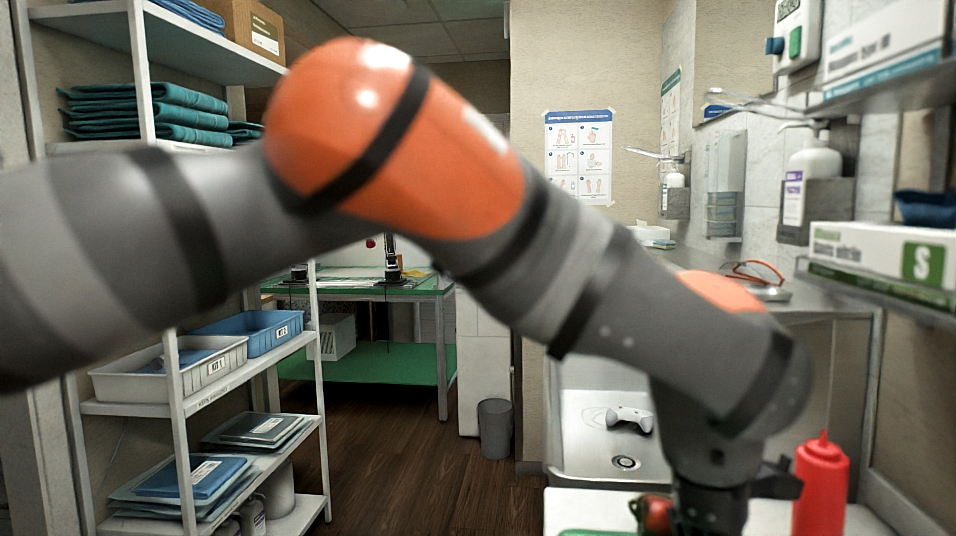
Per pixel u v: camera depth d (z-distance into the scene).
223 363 1.420
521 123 2.147
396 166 0.301
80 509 1.265
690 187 1.638
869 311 0.724
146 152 0.315
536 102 2.127
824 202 0.770
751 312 0.438
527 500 2.166
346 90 0.291
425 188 0.311
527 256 0.363
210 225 0.313
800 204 0.789
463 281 0.372
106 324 0.287
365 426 2.904
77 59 1.271
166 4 1.214
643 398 1.799
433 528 1.994
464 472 2.397
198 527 1.294
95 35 1.249
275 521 1.848
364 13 2.631
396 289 2.845
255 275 0.372
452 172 0.316
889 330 0.699
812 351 0.741
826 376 0.743
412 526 2.009
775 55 0.959
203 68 1.580
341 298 2.919
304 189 0.330
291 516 1.875
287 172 0.326
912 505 0.637
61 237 0.265
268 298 2.419
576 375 1.880
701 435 0.450
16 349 0.268
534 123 2.140
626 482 0.806
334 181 0.306
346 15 2.752
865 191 0.741
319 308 3.891
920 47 0.453
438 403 2.907
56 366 0.290
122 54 1.408
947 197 0.496
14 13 1.107
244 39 1.530
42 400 1.166
